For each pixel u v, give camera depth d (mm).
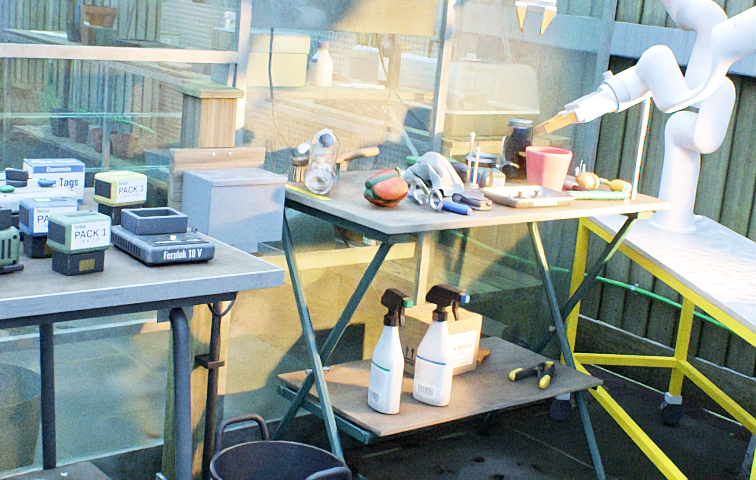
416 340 2856
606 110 2574
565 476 3129
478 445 3276
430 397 2682
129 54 2485
